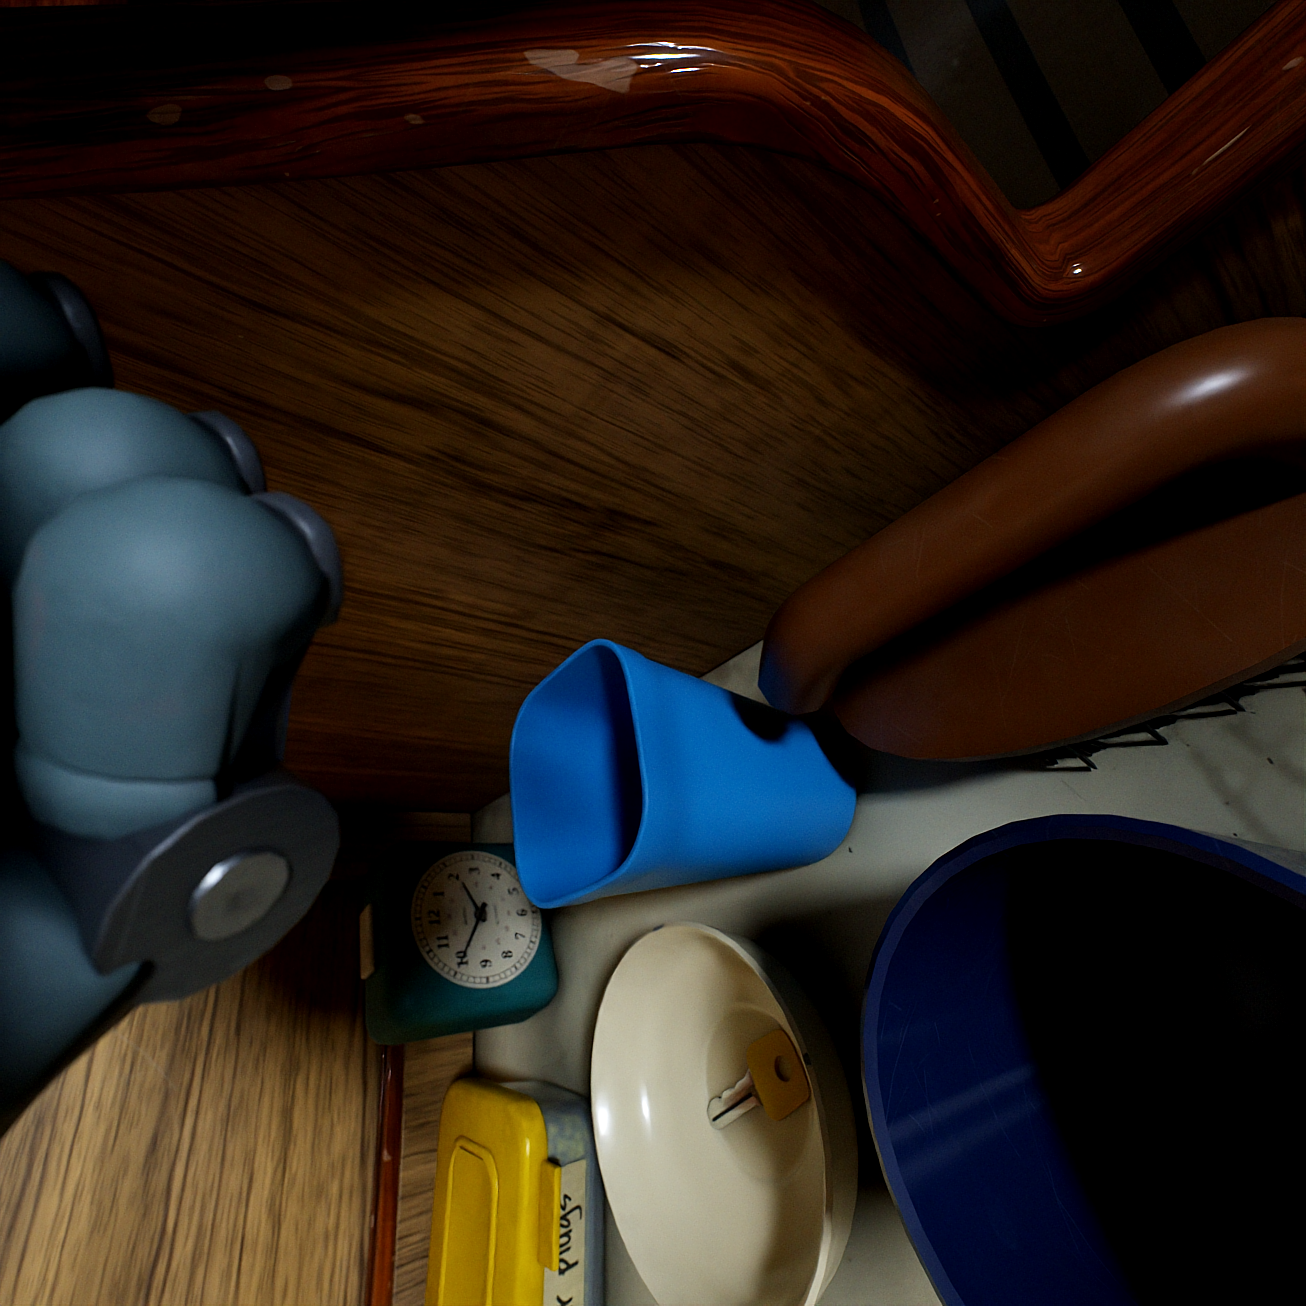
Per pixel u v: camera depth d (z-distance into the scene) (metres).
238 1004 0.342
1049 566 0.156
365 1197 0.343
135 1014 0.318
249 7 0.102
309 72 0.095
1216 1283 0.118
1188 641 0.134
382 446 0.158
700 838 0.171
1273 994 0.141
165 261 0.116
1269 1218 0.137
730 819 0.177
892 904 0.212
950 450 0.189
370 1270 0.330
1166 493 0.141
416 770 0.360
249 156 0.100
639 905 0.304
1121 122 0.212
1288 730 0.150
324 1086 0.350
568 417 0.158
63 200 0.107
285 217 0.112
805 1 0.110
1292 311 0.162
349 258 0.119
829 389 0.162
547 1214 0.252
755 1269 0.209
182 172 0.101
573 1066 0.317
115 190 0.102
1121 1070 0.157
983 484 0.122
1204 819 0.158
